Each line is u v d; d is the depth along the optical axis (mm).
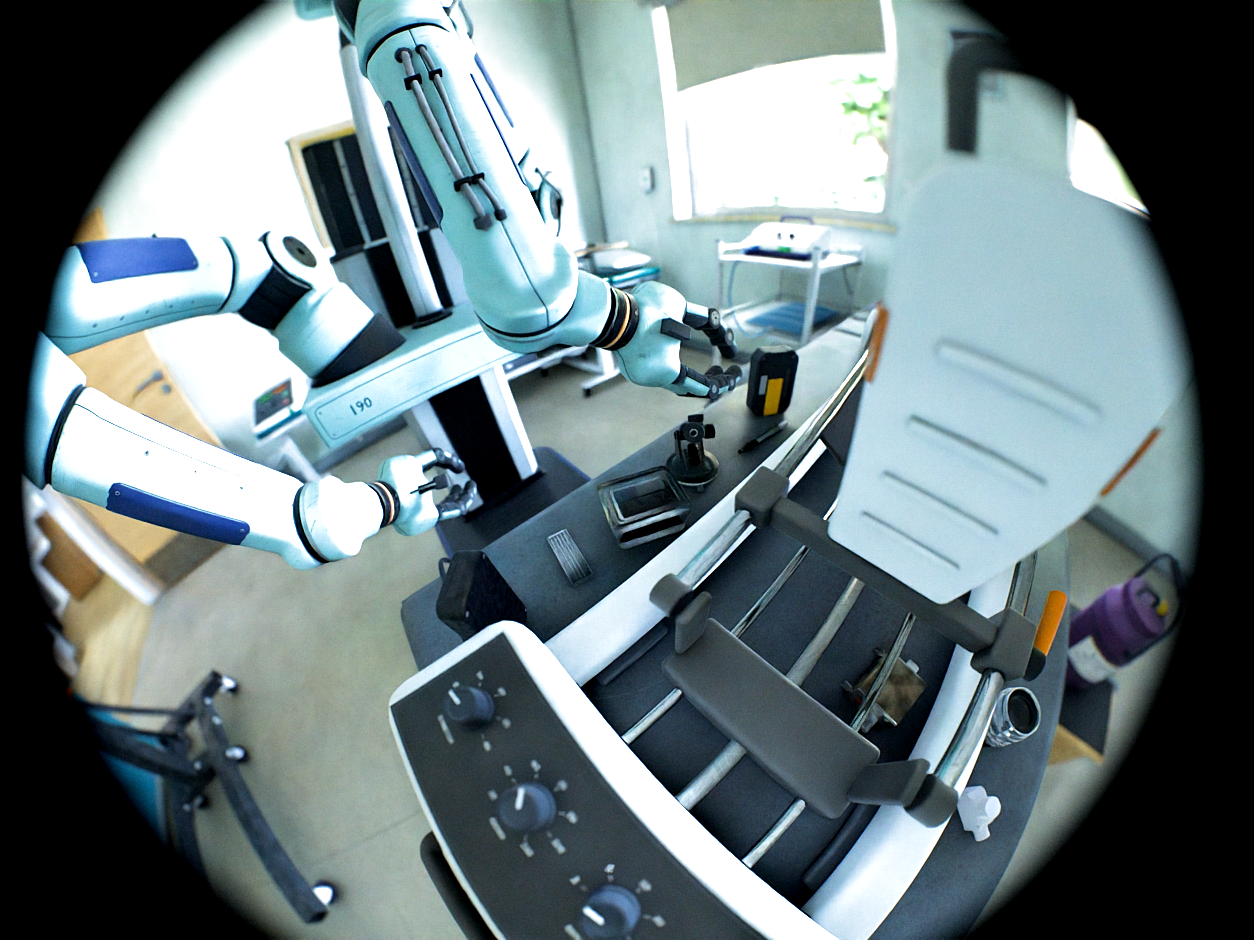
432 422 748
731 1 685
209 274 177
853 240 1153
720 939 56
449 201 175
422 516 401
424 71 118
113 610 905
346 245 455
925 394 94
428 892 364
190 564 1200
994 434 78
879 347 98
